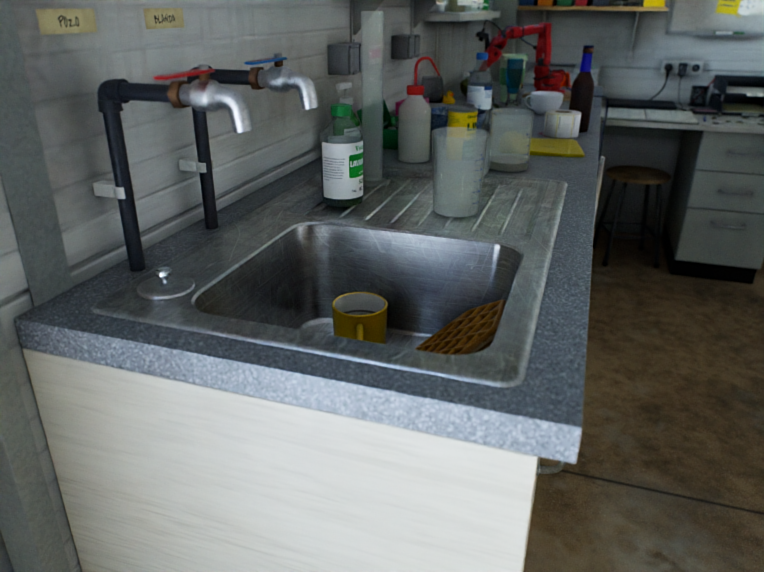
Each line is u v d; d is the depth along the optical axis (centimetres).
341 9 145.0
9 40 64.7
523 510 57.7
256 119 115.0
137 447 71.8
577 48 337.7
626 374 225.9
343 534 66.6
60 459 77.5
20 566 80.6
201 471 69.9
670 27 319.5
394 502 62.4
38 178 70.5
